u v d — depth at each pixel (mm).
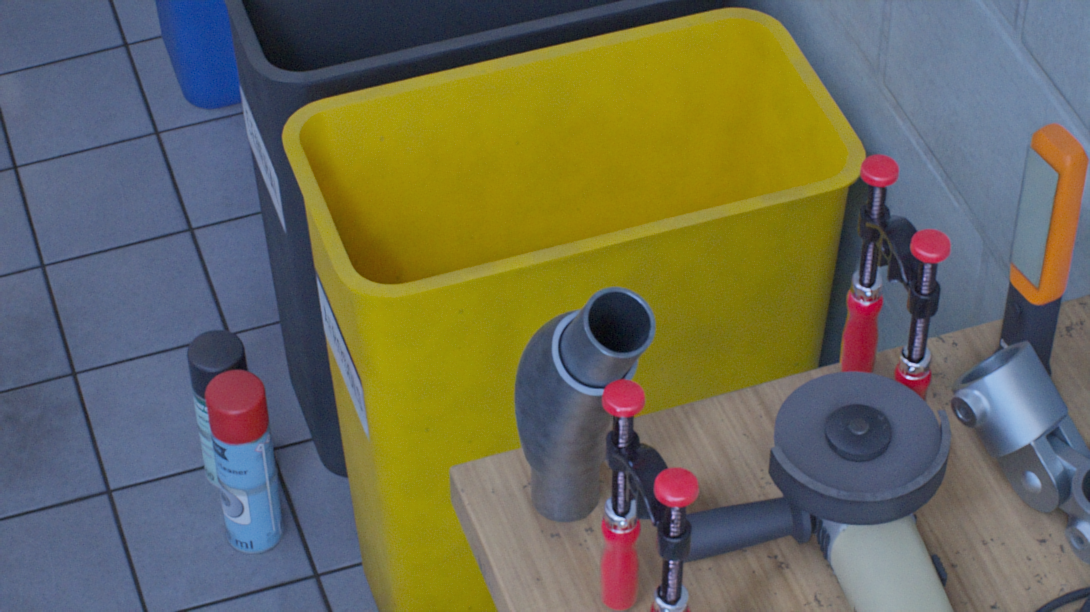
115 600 2764
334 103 2388
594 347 1594
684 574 1744
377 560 2625
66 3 3513
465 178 2499
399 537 2489
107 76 3399
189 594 2770
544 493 1762
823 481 1680
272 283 3114
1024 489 1779
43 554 2810
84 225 3190
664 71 2495
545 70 2442
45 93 3375
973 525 1773
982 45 2091
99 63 3419
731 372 2462
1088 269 2001
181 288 3109
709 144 2581
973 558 1752
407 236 2524
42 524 2841
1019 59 2029
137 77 3398
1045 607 1711
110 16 3491
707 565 1750
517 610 1723
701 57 2499
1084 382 1870
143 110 3348
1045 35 1970
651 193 2599
